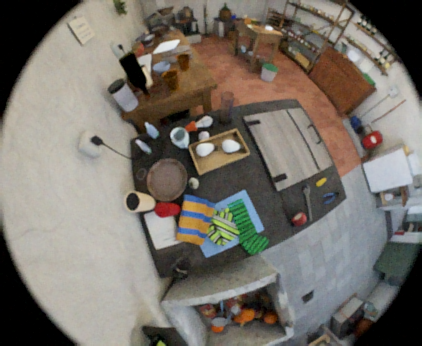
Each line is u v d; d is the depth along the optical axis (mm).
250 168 589
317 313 799
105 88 425
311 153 582
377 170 1021
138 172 594
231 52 2030
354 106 1312
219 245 505
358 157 1392
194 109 1382
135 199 418
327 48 1052
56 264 98
